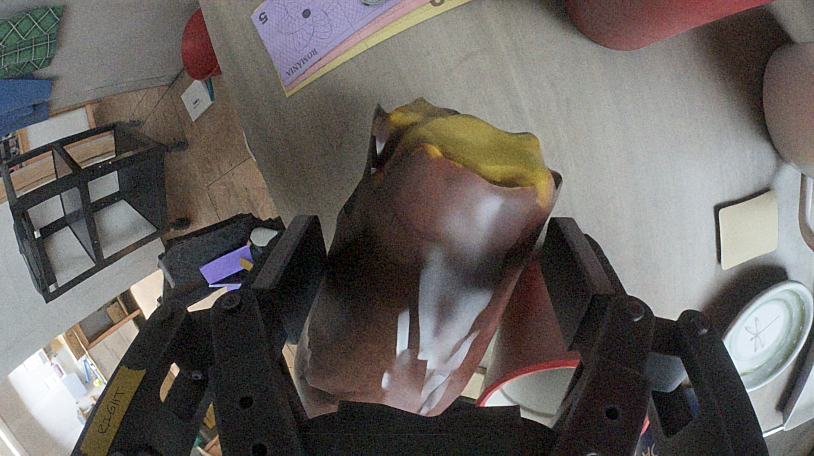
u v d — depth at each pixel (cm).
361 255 9.6
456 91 16.8
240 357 5.3
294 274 8.8
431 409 9.8
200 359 7.0
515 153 8.9
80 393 249.4
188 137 154.2
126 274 182.1
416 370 9.2
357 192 11.8
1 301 93.5
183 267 109.1
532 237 9.3
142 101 161.2
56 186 90.3
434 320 8.9
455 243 8.2
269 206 148.7
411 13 15.6
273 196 25.2
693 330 5.2
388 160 9.7
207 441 285.1
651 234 15.3
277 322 8.0
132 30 80.1
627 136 14.0
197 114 142.3
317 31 17.8
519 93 15.5
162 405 5.5
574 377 7.0
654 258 15.7
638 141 13.8
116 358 270.3
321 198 23.4
